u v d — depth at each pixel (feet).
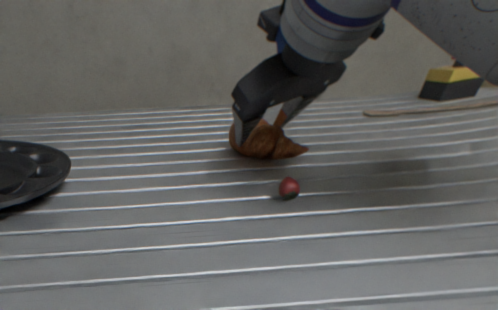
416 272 1.206
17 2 4.700
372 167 1.989
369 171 1.944
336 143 2.354
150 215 1.610
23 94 5.198
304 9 1.471
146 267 1.278
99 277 1.236
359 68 5.471
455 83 3.060
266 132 2.060
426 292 1.122
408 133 2.465
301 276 1.207
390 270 1.219
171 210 1.644
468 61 1.275
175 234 1.464
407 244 1.347
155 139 2.567
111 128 2.845
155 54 5.116
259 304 1.098
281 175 1.940
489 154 2.048
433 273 1.199
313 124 2.748
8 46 4.910
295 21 1.517
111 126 2.895
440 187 1.743
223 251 1.348
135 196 1.782
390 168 1.968
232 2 4.920
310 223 1.500
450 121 2.625
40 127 2.924
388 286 1.151
